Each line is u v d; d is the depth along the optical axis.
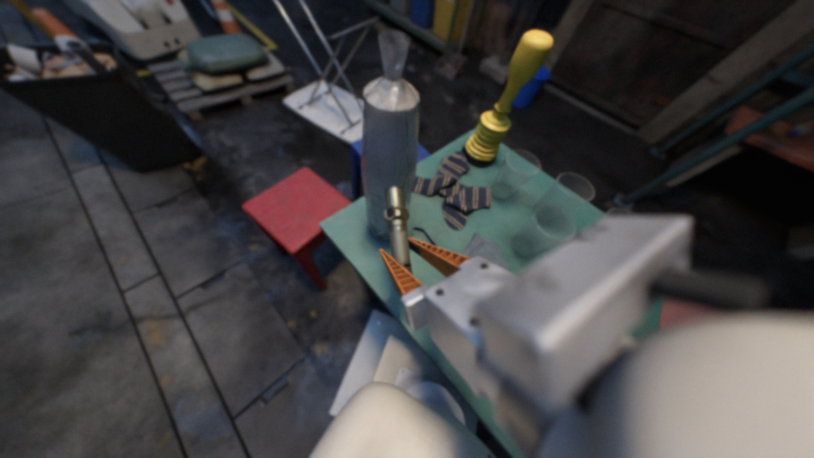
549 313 0.058
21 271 0.996
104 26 1.514
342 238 0.427
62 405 0.808
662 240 0.075
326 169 1.468
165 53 1.700
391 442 0.167
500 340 0.066
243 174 1.374
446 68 2.304
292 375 0.910
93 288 0.991
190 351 0.915
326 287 1.090
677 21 1.607
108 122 1.058
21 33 1.773
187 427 0.809
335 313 1.042
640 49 1.794
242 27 2.234
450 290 0.149
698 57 1.632
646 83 1.866
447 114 1.920
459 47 2.170
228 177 1.351
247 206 0.785
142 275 1.035
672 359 0.052
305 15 2.525
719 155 1.494
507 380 0.098
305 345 0.966
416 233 0.451
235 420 0.829
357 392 0.203
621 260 0.070
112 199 1.201
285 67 1.989
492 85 2.241
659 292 0.069
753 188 1.756
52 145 1.323
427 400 0.335
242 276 1.079
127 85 1.007
